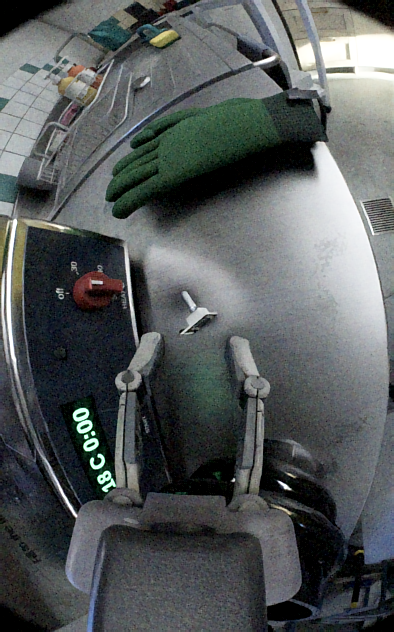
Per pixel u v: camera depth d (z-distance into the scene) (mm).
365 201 670
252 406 72
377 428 90
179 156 117
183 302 164
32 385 87
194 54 137
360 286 97
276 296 126
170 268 169
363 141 584
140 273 188
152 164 130
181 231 161
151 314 183
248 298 136
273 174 117
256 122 84
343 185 93
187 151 112
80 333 121
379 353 92
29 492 61
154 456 154
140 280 188
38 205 383
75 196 277
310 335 116
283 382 126
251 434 60
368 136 555
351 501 92
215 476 102
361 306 98
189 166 115
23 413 79
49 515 63
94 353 129
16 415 74
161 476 154
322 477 98
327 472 107
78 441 101
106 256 148
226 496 68
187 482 86
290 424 124
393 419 178
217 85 126
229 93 121
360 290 98
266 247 126
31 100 242
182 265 162
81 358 119
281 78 182
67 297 116
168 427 183
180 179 125
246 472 51
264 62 121
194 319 140
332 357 109
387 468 171
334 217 101
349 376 103
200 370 159
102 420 122
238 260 137
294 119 76
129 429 59
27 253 91
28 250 91
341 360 106
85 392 116
